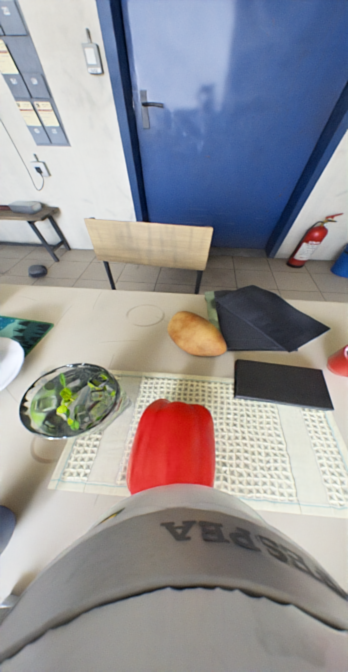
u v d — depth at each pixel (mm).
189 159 1377
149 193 1595
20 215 1448
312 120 1166
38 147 1266
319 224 1578
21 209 1446
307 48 954
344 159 1207
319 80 1035
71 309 384
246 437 235
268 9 874
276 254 1865
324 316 379
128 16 914
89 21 856
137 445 176
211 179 1475
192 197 1598
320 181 1318
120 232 632
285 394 255
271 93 1086
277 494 201
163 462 156
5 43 920
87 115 1118
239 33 931
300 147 1277
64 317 369
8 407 258
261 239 1891
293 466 217
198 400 265
